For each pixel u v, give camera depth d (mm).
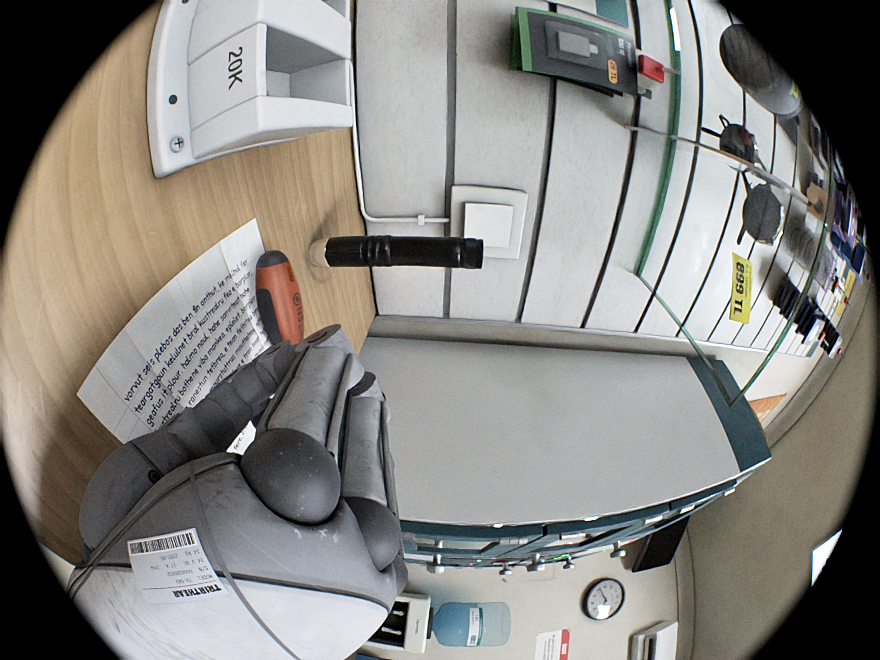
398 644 739
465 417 318
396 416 318
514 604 1073
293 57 67
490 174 247
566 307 348
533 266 314
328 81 96
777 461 529
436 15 126
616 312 342
